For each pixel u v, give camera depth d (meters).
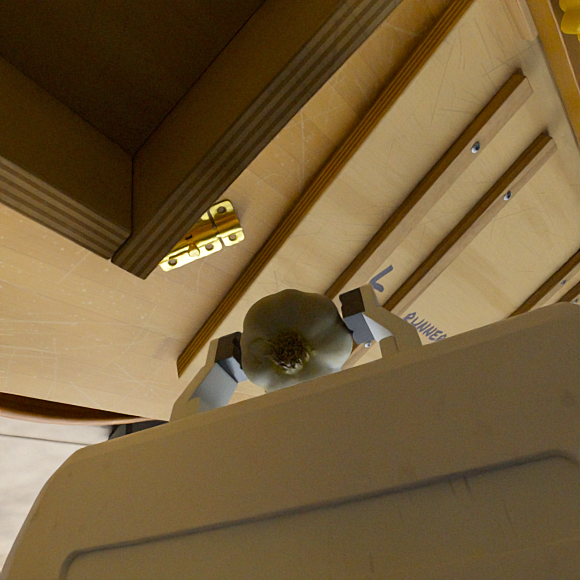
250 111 0.095
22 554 0.109
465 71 0.194
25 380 0.226
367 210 0.225
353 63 0.187
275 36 0.109
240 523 0.094
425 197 0.223
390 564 0.074
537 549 0.064
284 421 0.108
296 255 0.225
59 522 0.117
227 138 0.097
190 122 0.123
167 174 0.110
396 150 0.207
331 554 0.080
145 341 0.243
